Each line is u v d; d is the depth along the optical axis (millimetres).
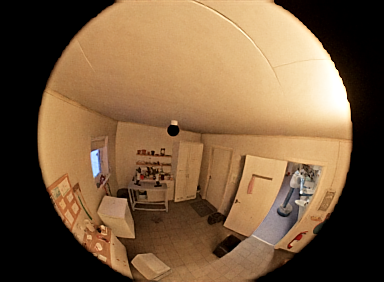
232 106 543
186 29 100
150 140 2619
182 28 96
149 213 1660
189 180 2672
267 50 100
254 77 227
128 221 820
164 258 440
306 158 641
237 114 682
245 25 59
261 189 1181
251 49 122
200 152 2819
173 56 197
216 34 108
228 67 220
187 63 229
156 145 2718
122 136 2172
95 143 1005
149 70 258
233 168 2038
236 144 2077
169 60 214
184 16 61
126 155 2242
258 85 262
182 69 262
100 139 1162
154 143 2685
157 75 297
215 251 644
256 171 1338
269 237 619
